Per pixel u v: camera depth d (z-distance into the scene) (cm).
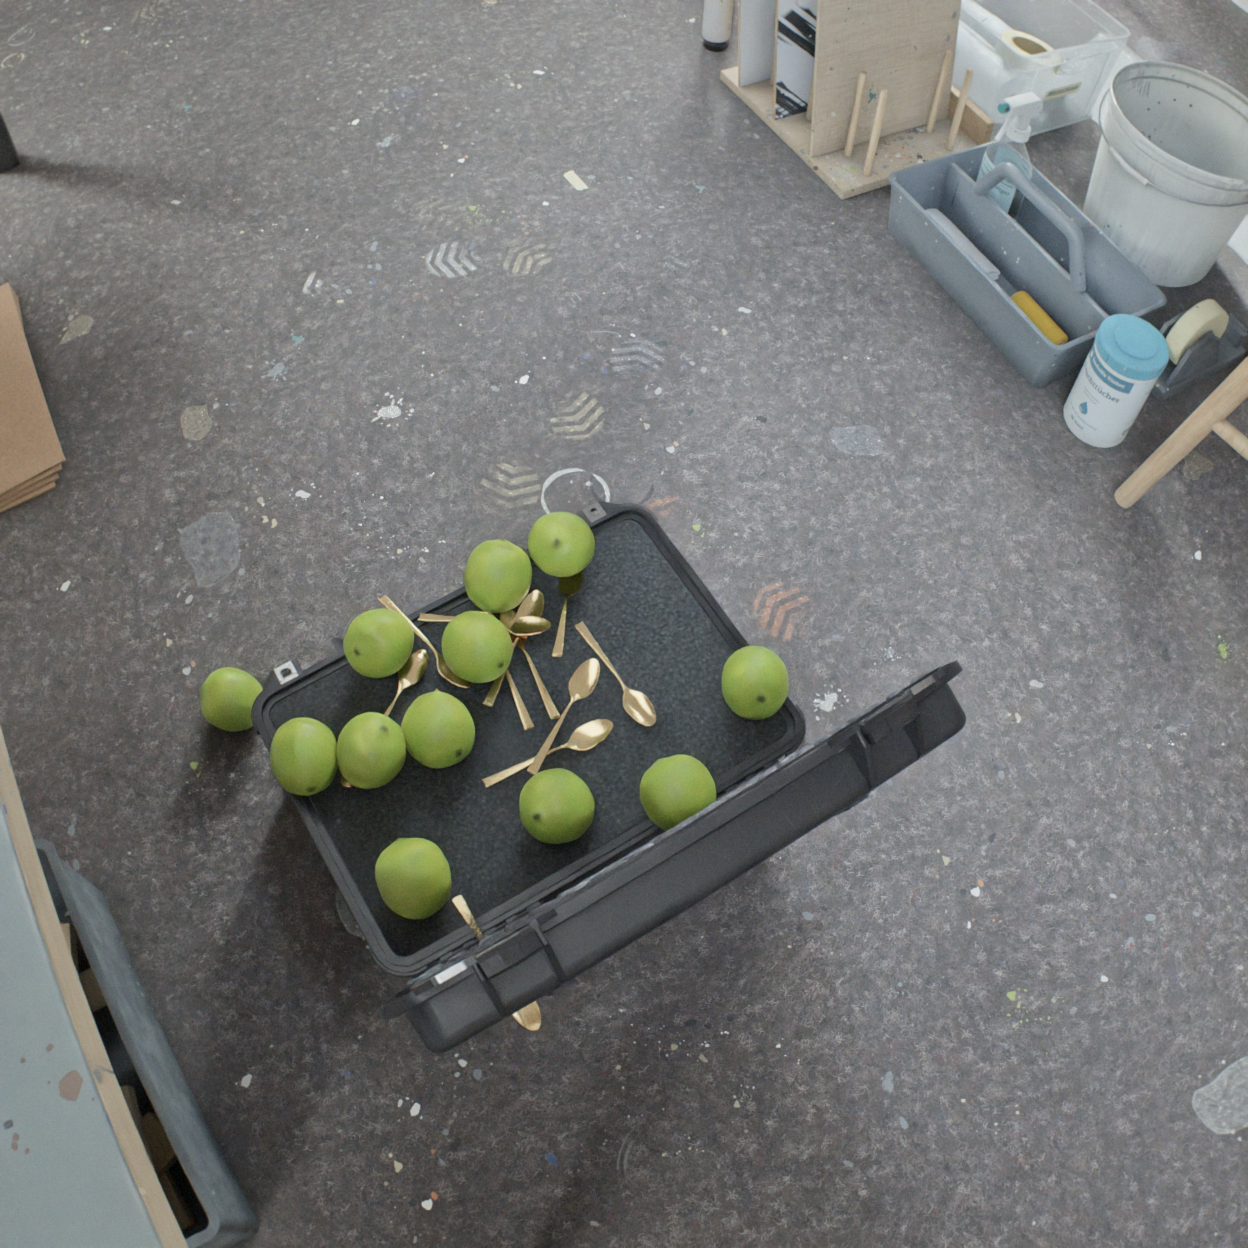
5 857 35.5
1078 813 123.2
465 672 110.5
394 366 150.3
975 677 131.2
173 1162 97.9
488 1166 102.7
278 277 158.1
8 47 191.2
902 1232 100.7
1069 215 160.3
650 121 178.3
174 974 109.9
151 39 190.3
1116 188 157.4
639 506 125.4
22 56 189.2
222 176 169.4
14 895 34.8
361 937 113.4
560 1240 99.5
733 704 110.3
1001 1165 104.1
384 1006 68.8
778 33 164.5
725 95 182.9
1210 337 147.2
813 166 172.9
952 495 143.8
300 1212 99.1
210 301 155.6
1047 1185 103.0
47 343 151.3
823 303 159.2
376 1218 99.4
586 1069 108.1
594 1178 102.7
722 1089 107.6
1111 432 145.7
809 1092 107.7
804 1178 103.3
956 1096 107.6
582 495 141.2
